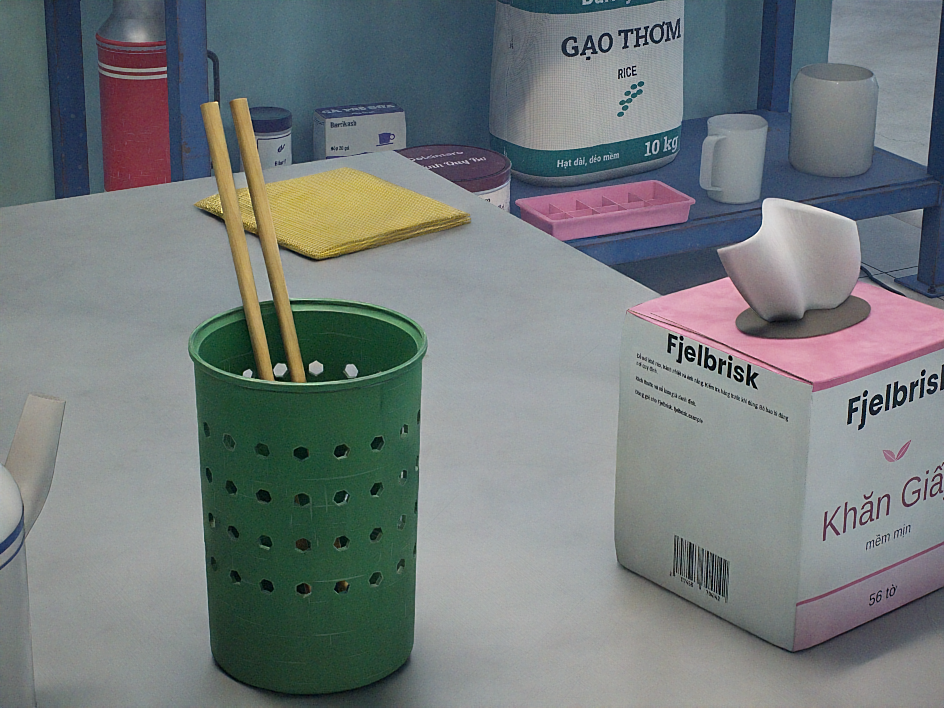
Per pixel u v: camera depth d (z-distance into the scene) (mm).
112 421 1180
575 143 3388
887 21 5271
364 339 949
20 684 850
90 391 1217
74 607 989
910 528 985
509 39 3381
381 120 3363
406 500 913
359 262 1417
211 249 1436
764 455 942
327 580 900
